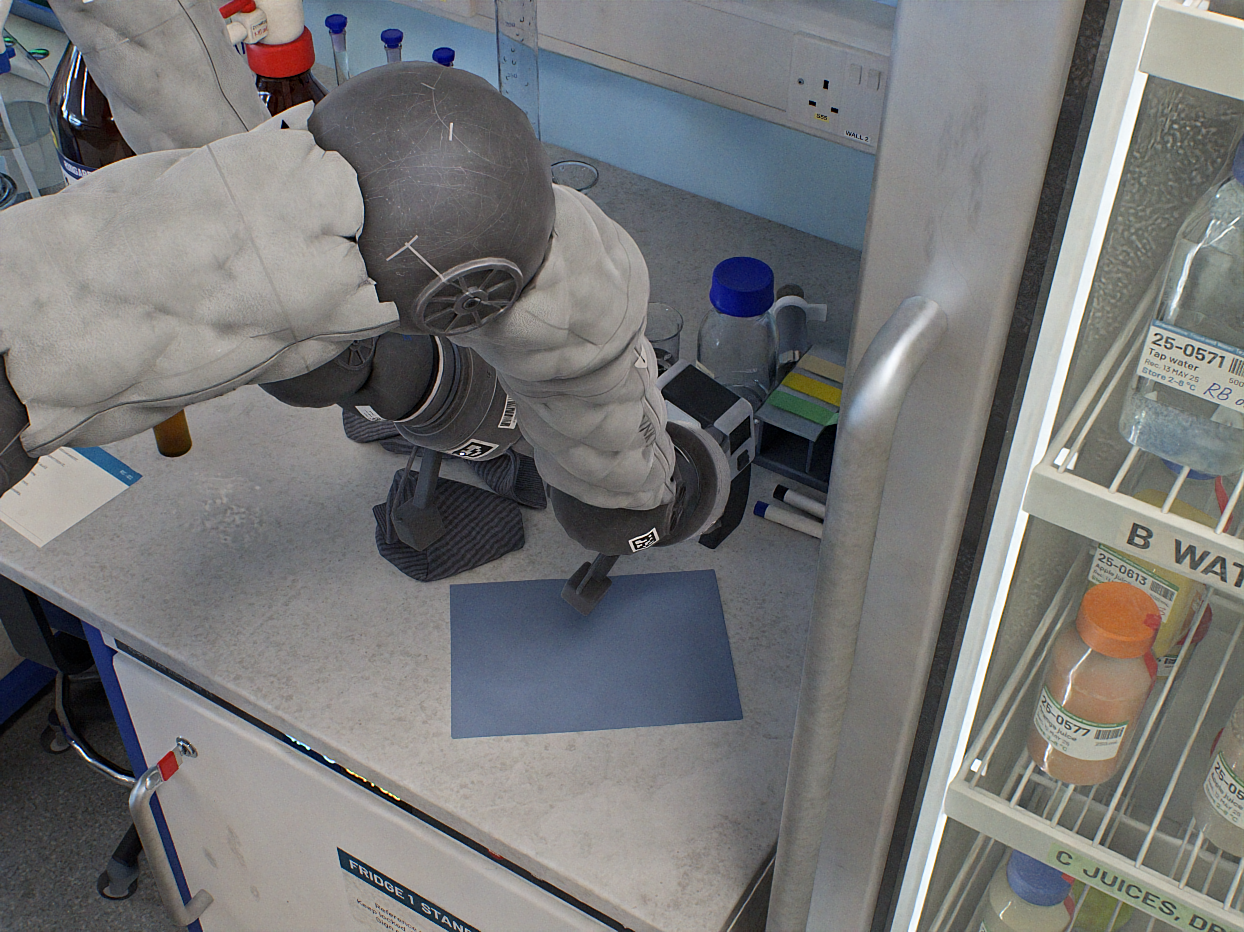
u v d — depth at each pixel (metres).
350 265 0.533
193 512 1.258
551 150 1.665
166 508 1.261
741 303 1.256
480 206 0.535
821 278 1.501
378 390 0.892
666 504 0.873
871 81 1.338
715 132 1.548
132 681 1.336
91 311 0.508
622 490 0.806
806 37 1.352
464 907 1.242
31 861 2.047
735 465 1.172
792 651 1.158
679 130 1.572
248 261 0.520
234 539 1.237
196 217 0.517
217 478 1.288
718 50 1.420
